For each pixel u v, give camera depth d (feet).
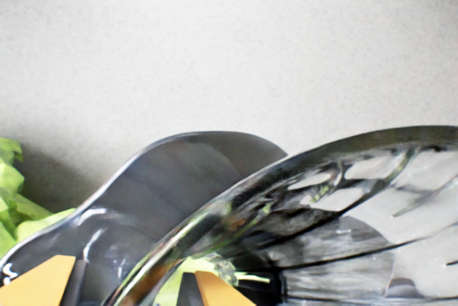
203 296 0.328
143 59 0.958
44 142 0.999
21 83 0.946
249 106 1.027
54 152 1.010
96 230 0.522
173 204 0.544
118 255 0.530
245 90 1.012
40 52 0.927
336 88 1.037
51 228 0.509
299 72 1.012
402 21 0.998
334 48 1.001
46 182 1.034
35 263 0.507
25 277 0.312
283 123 1.053
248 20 0.955
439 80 1.061
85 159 1.025
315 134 1.074
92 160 1.028
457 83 1.070
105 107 0.987
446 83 1.066
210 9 0.937
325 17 0.973
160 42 0.950
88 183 1.048
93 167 1.035
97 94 0.974
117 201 0.526
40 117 0.977
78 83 0.960
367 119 1.076
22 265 0.503
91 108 0.984
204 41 0.960
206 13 0.939
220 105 1.018
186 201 0.549
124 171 0.527
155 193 0.538
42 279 0.313
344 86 1.037
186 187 0.548
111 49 0.943
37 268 0.331
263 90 1.017
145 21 0.930
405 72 1.043
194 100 1.006
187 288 0.342
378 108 1.069
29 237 0.504
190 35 0.952
